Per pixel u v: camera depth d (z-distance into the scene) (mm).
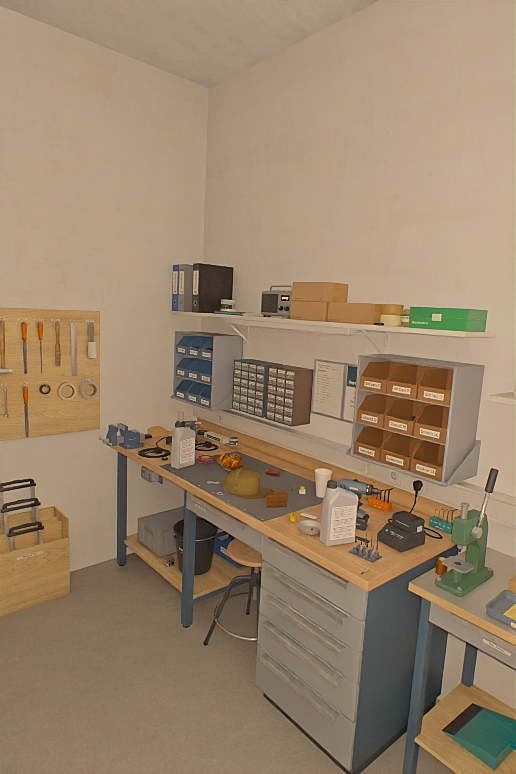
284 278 3054
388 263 2486
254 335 3303
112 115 3108
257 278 3244
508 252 2048
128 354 3424
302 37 2794
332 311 2510
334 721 1928
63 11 2664
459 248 2204
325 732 2015
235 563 3188
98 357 3253
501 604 1743
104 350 3308
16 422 2984
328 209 2755
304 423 2935
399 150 2398
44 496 3196
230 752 2077
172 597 3154
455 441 2071
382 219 2496
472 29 2100
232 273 3418
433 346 2329
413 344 2409
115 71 3079
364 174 2560
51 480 3210
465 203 2171
